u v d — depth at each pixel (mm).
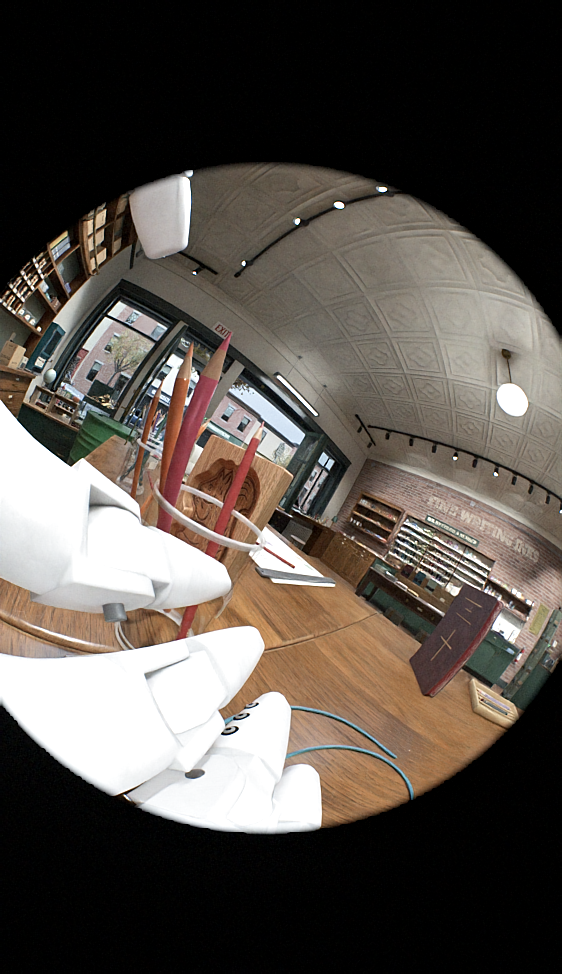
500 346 615
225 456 214
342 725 88
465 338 934
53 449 1475
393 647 260
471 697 97
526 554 1700
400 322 1388
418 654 213
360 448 5322
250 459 142
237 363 2872
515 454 1418
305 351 2941
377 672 177
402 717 94
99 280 907
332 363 2889
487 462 2141
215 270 1639
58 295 493
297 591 336
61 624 66
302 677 141
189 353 73
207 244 1114
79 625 77
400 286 939
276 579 341
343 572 4672
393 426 3537
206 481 231
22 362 576
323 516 5438
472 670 1459
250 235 927
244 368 3018
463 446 2402
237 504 204
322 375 3392
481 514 2900
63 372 1687
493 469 2095
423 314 1079
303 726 84
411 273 706
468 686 136
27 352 614
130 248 753
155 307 1870
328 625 263
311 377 3596
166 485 81
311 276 1374
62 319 897
